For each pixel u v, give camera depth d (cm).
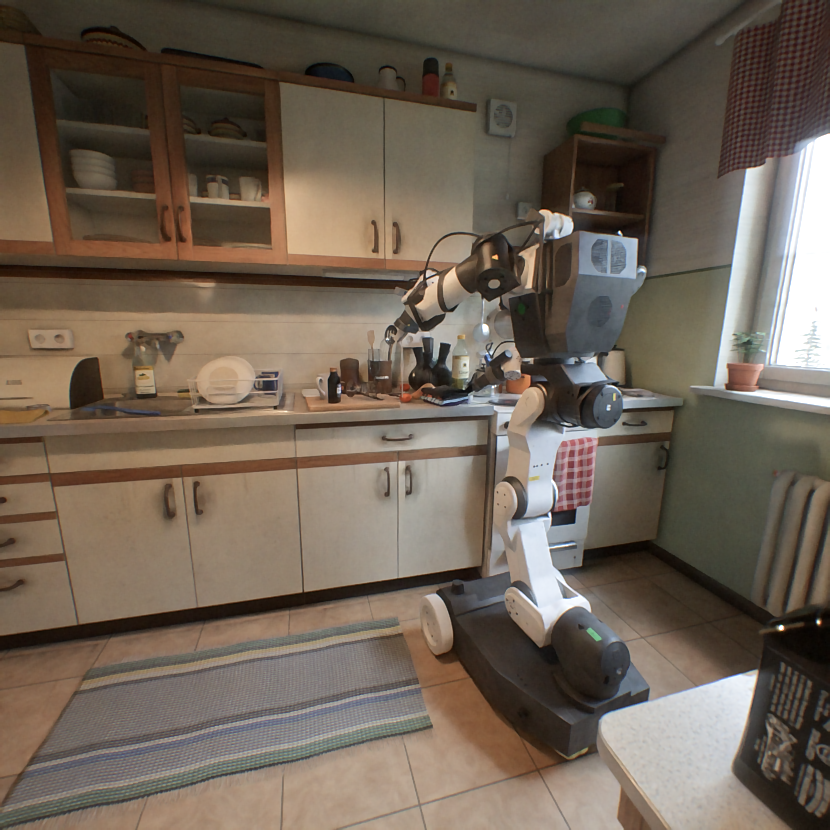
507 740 117.6
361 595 182.5
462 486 178.1
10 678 136.0
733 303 176.1
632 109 218.5
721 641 156.1
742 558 173.4
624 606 176.5
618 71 206.3
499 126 203.2
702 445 189.2
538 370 118.5
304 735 117.9
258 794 102.9
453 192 176.5
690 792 36.4
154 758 110.7
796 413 151.7
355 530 169.0
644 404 190.0
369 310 206.8
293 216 162.1
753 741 35.8
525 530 135.4
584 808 100.4
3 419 132.4
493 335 227.1
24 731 117.9
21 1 150.7
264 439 152.1
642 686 115.9
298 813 98.9
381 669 141.8
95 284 174.3
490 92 201.7
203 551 154.4
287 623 164.7
